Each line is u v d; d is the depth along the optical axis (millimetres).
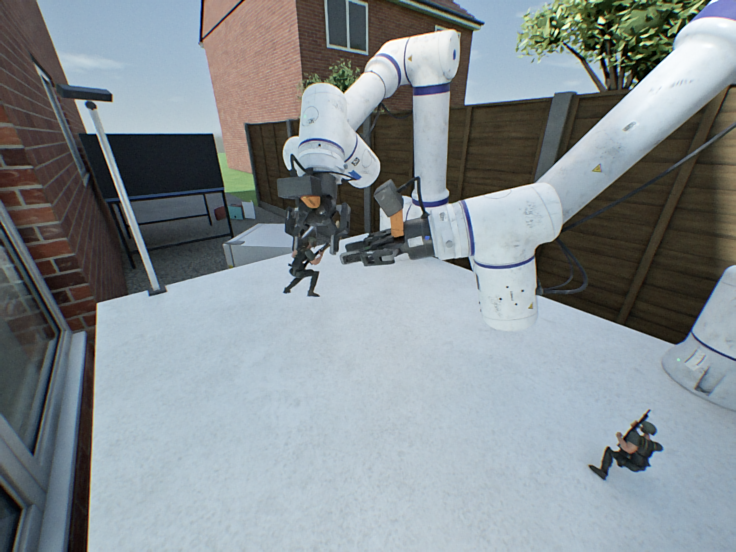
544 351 829
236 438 600
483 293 541
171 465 553
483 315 570
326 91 608
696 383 686
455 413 648
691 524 465
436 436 599
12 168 1150
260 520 472
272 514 480
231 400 685
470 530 458
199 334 914
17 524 677
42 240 1262
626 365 777
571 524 465
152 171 3368
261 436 603
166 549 442
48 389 1037
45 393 1010
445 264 1385
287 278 1265
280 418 640
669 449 573
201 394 702
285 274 1302
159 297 1127
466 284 1199
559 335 893
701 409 654
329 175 597
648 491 507
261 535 455
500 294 512
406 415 644
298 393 702
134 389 719
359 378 743
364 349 842
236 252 1822
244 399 688
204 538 453
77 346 1338
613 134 509
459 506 487
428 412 651
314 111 600
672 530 458
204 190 3751
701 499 496
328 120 599
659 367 770
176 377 753
